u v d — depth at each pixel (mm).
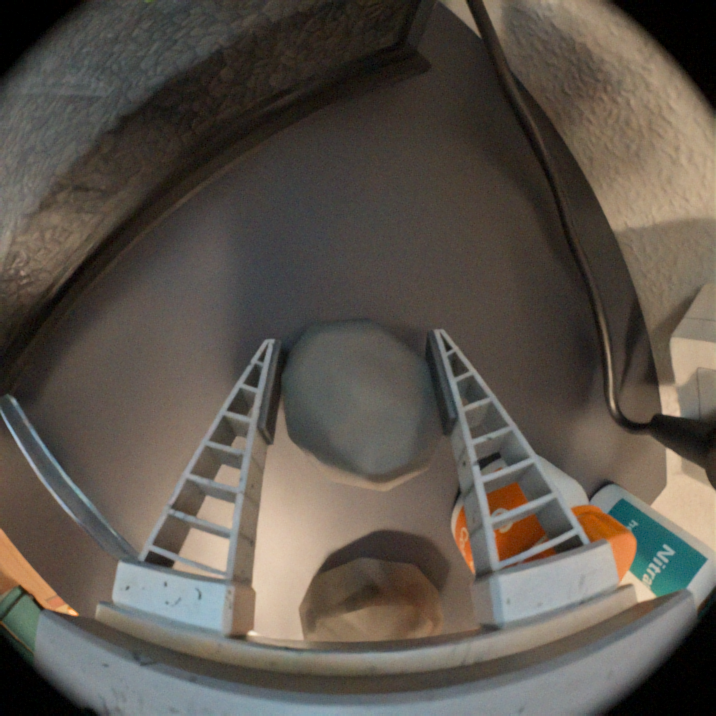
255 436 75
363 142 99
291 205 101
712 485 57
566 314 114
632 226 102
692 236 72
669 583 62
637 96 57
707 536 104
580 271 107
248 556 59
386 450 83
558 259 110
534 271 110
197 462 70
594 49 57
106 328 101
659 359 123
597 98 74
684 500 129
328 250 104
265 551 119
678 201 70
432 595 120
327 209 102
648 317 120
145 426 107
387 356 89
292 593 124
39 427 103
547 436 121
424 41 92
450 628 137
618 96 65
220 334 105
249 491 66
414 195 103
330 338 91
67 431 105
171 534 60
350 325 101
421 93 97
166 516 59
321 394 85
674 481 138
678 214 74
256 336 106
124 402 105
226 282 103
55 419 104
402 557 124
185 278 101
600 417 123
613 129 79
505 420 71
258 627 127
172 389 106
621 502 112
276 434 112
